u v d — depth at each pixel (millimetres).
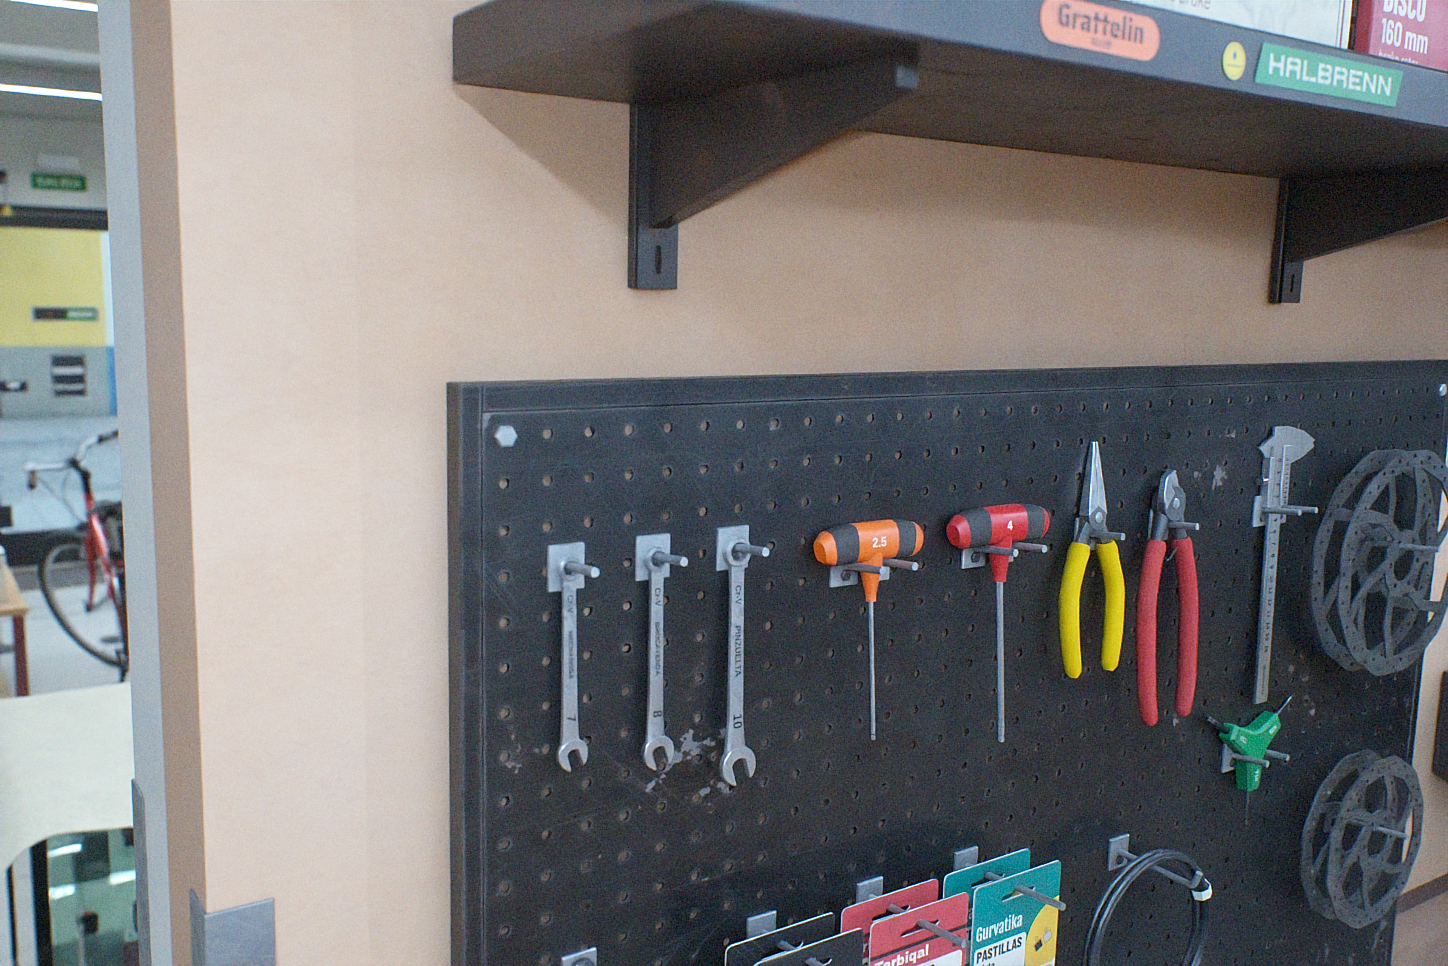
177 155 567
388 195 623
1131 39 553
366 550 641
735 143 619
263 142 587
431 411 650
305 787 640
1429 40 771
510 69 576
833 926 802
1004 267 868
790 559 772
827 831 820
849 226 787
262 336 598
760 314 758
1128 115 675
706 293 735
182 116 566
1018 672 904
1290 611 1090
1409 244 1153
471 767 669
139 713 755
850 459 788
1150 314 962
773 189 751
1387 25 741
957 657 866
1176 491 956
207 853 617
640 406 698
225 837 621
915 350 832
